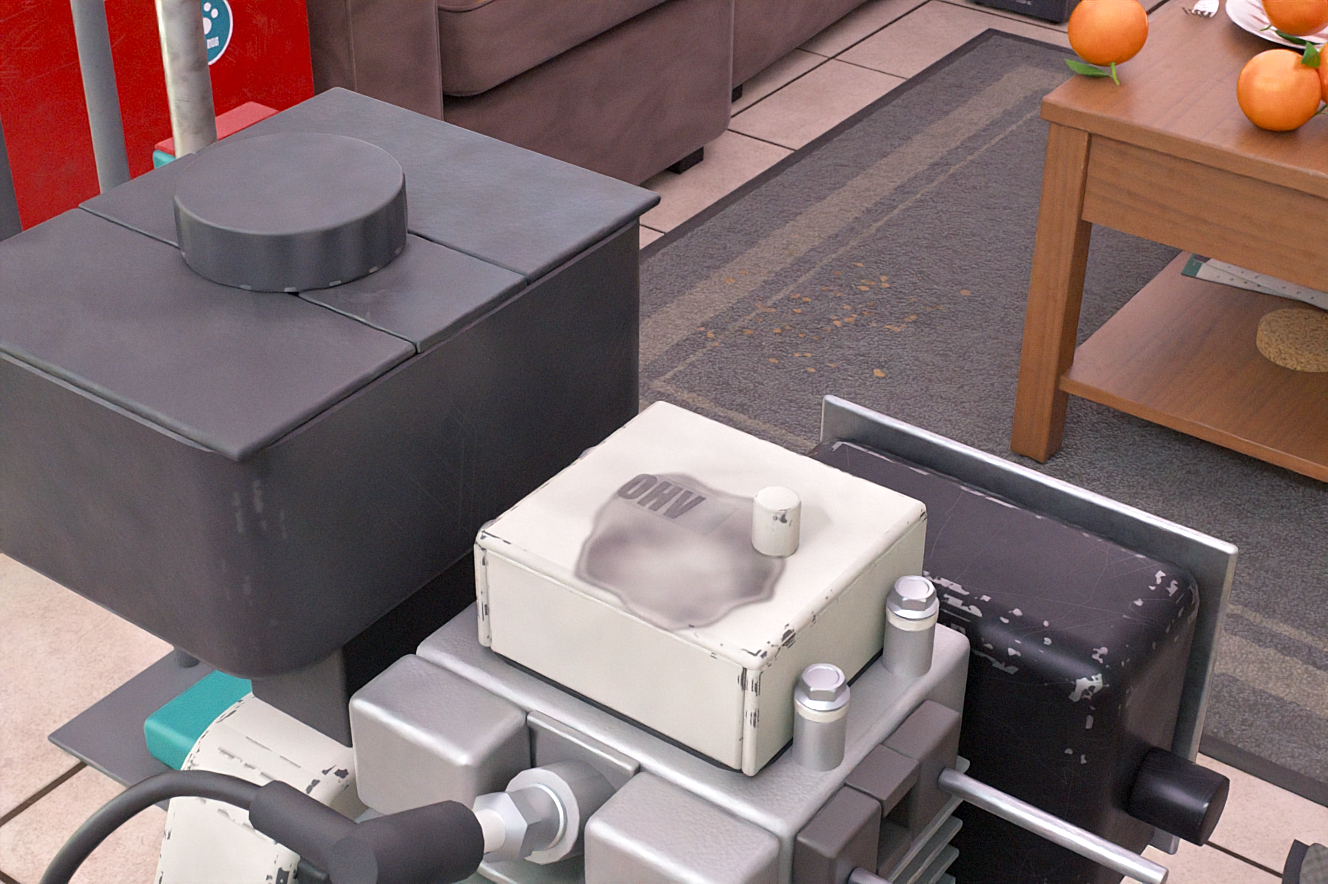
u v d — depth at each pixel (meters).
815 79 3.106
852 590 0.507
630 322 0.599
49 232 0.564
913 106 3.014
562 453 0.591
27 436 0.528
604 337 0.589
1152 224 2.011
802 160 2.855
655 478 0.537
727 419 2.287
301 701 0.574
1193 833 0.569
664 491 0.534
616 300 0.588
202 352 0.511
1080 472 2.204
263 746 0.573
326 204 0.541
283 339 0.517
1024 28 3.288
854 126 2.952
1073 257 2.077
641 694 0.506
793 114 2.997
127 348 0.512
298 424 0.488
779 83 3.092
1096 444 2.255
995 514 0.593
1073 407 2.318
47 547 0.548
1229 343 2.224
